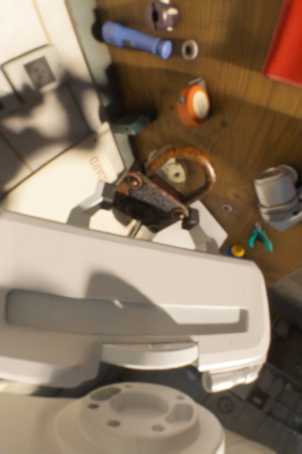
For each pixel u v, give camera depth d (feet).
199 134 1.275
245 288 0.377
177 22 0.779
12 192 1.212
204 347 0.276
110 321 0.249
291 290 6.511
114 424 0.183
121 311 0.263
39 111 1.128
